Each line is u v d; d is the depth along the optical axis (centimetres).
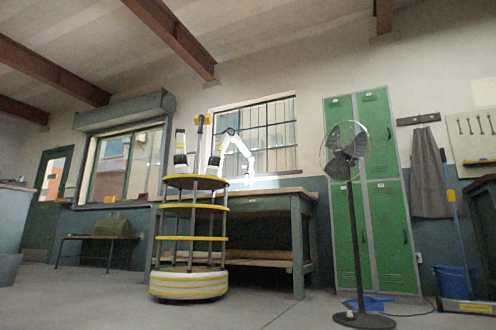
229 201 249.9
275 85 349.7
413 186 248.0
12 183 270.7
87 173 476.1
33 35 354.7
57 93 496.3
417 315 161.5
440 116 256.3
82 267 401.5
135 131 462.6
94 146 494.2
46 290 221.4
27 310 159.7
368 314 147.2
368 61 304.5
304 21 325.7
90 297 197.5
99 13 318.6
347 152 169.2
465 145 241.4
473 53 261.1
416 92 273.5
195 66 362.4
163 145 398.0
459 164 239.5
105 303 179.9
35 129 588.0
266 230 301.2
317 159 298.5
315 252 264.0
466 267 171.3
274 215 276.8
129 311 160.9
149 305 176.2
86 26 338.5
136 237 369.9
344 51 320.8
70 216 454.9
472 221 222.8
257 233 304.7
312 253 264.9
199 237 189.2
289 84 341.0
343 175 172.3
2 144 559.3
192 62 354.3
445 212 234.9
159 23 291.4
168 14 317.2
